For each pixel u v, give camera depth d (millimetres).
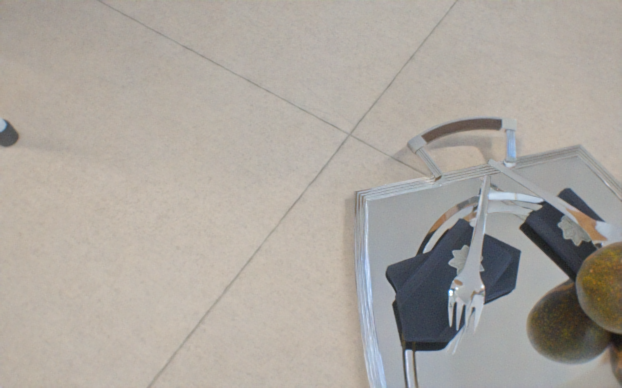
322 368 432
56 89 591
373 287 459
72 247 489
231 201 515
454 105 577
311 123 565
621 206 500
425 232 487
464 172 519
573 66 607
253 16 652
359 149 547
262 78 599
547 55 616
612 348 439
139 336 446
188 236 495
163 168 535
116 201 515
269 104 579
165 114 572
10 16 654
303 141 552
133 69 607
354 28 641
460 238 470
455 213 502
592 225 476
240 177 529
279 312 457
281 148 548
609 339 443
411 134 556
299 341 444
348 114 571
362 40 630
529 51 620
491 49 621
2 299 464
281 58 615
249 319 453
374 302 452
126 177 530
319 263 480
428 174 530
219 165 537
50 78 600
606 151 544
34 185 525
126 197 517
